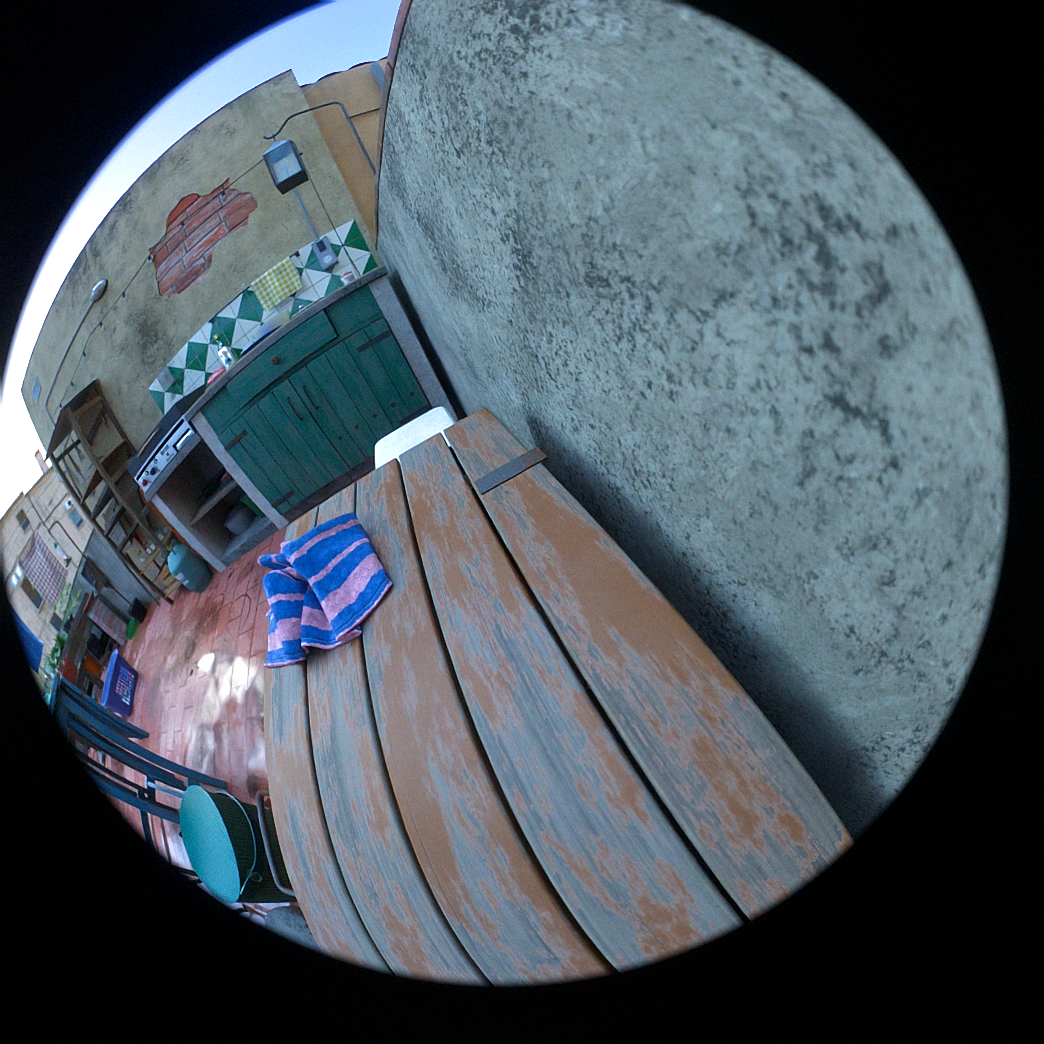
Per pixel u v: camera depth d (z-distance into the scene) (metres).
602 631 0.221
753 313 0.098
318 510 0.539
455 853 0.108
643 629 0.209
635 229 0.128
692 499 0.224
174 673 0.888
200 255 0.955
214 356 1.328
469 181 0.231
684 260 0.115
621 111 0.069
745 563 0.184
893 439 0.051
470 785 0.155
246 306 1.287
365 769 0.175
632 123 0.072
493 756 0.170
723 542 0.204
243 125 0.519
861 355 0.055
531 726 0.182
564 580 0.269
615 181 0.112
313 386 1.245
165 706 0.698
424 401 1.490
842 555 0.093
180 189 0.567
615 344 0.220
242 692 0.743
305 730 0.213
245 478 1.309
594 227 0.154
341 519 0.390
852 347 0.057
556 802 0.131
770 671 0.178
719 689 0.149
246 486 1.330
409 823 0.132
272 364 1.113
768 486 0.138
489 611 0.271
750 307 0.097
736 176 0.057
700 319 0.130
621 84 0.053
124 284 0.668
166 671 0.913
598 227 0.151
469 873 0.092
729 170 0.058
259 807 0.132
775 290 0.080
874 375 0.052
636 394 0.231
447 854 0.107
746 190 0.059
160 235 0.677
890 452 0.054
